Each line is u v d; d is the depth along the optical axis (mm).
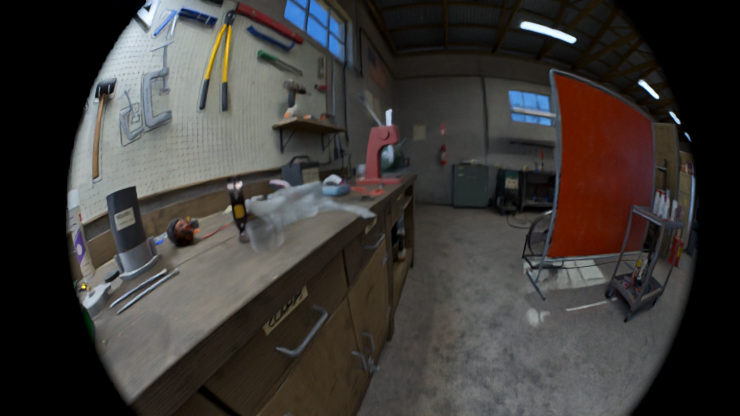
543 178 2935
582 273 1210
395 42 3343
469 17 2230
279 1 616
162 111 300
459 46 3200
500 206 3402
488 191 3954
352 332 495
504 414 435
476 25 2360
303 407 243
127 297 81
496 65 3010
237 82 610
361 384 552
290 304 264
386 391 694
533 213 3234
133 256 134
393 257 1639
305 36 990
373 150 1011
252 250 280
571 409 250
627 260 1012
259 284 190
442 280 1595
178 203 439
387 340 1022
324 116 1217
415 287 1538
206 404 77
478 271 1656
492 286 1409
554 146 3130
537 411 365
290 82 822
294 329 266
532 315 991
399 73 3716
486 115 3451
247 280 195
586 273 1184
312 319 317
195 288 161
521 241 2133
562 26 1307
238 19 433
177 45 221
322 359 338
